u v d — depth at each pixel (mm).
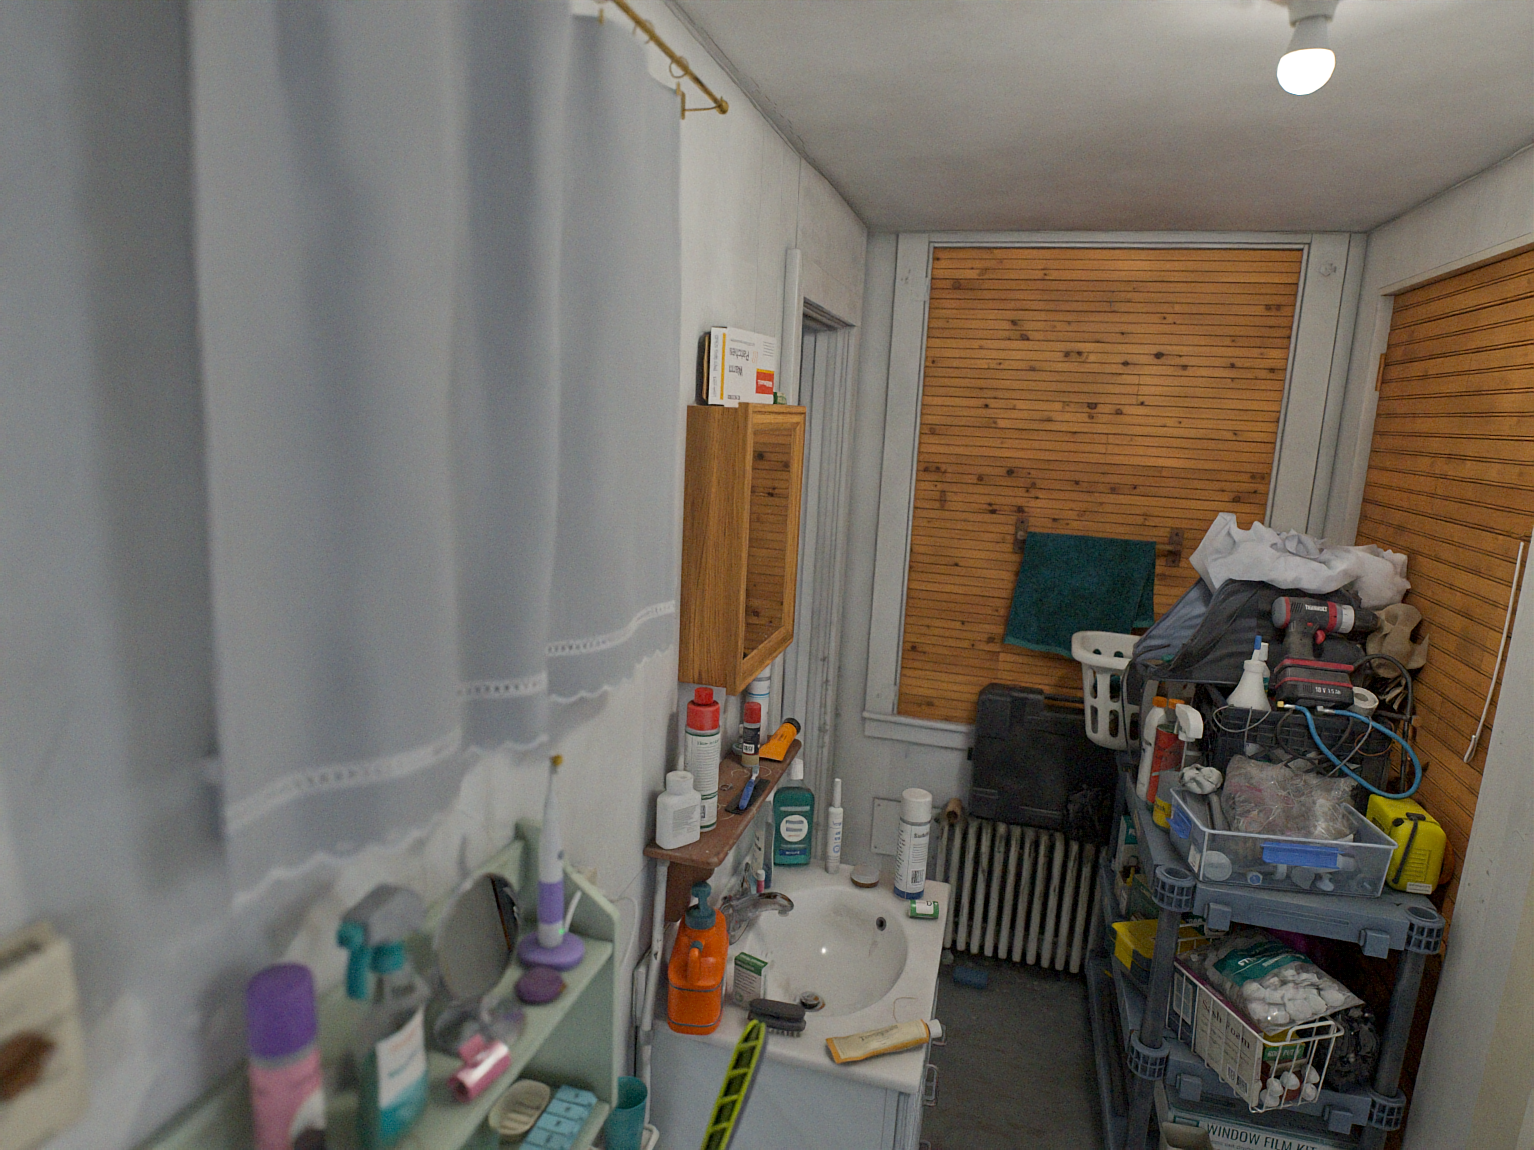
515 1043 900
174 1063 647
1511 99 1459
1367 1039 1739
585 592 1046
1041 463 2851
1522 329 1719
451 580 729
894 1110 1443
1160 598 2815
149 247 571
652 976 1519
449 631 727
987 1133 2312
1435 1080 1689
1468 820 1743
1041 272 2761
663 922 1536
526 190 815
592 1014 1109
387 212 638
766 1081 1502
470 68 782
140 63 551
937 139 1868
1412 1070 1850
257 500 594
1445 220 2018
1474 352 1910
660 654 1270
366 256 628
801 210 2088
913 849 1923
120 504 569
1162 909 1837
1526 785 1504
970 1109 2391
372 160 627
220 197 539
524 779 1107
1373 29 1242
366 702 671
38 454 517
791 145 1954
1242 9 1209
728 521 1528
